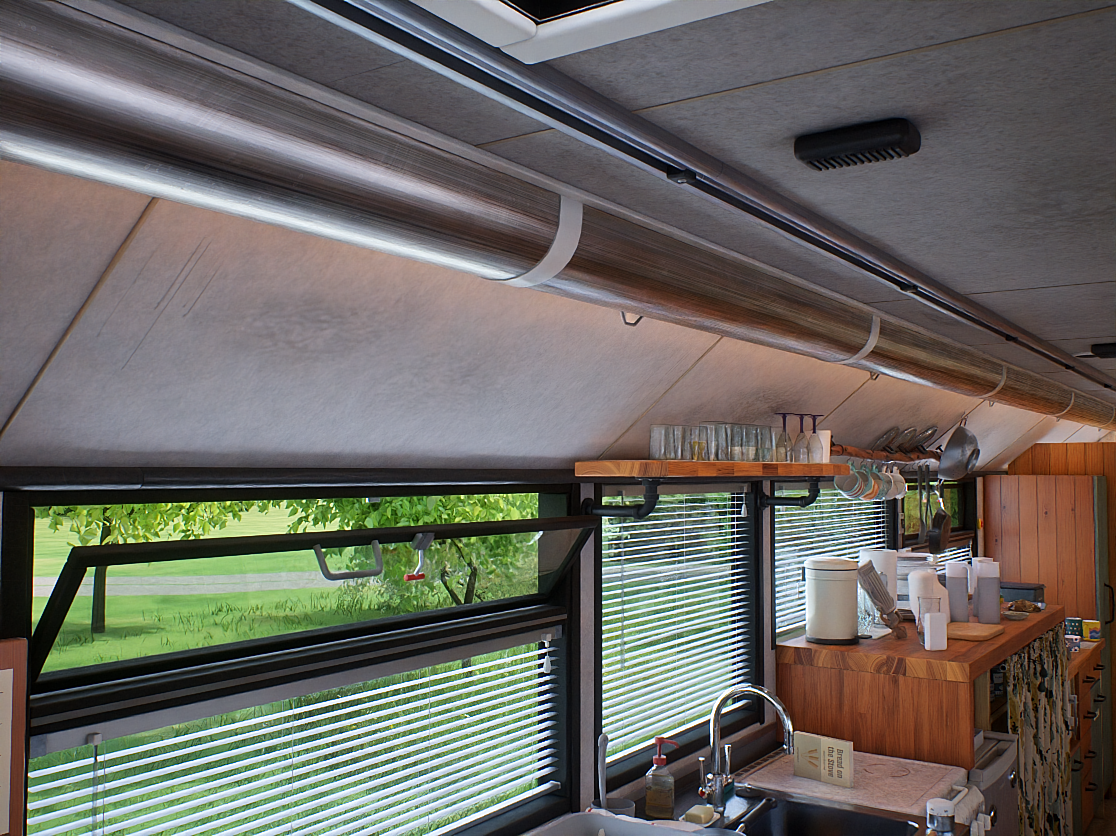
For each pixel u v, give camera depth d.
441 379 1.784
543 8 0.862
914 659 3.122
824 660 3.274
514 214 1.294
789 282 1.999
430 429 1.902
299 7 0.838
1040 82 0.997
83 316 1.222
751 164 1.264
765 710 3.292
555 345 1.912
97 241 1.147
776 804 2.393
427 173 1.160
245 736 1.681
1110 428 6.222
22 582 1.364
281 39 0.900
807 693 3.301
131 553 1.400
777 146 1.194
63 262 1.144
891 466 4.344
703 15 0.819
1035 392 4.037
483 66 0.920
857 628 3.393
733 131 1.142
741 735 3.143
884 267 1.810
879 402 3.451
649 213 1.504
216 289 1.309
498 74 0.938
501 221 1.279
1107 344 3.007
